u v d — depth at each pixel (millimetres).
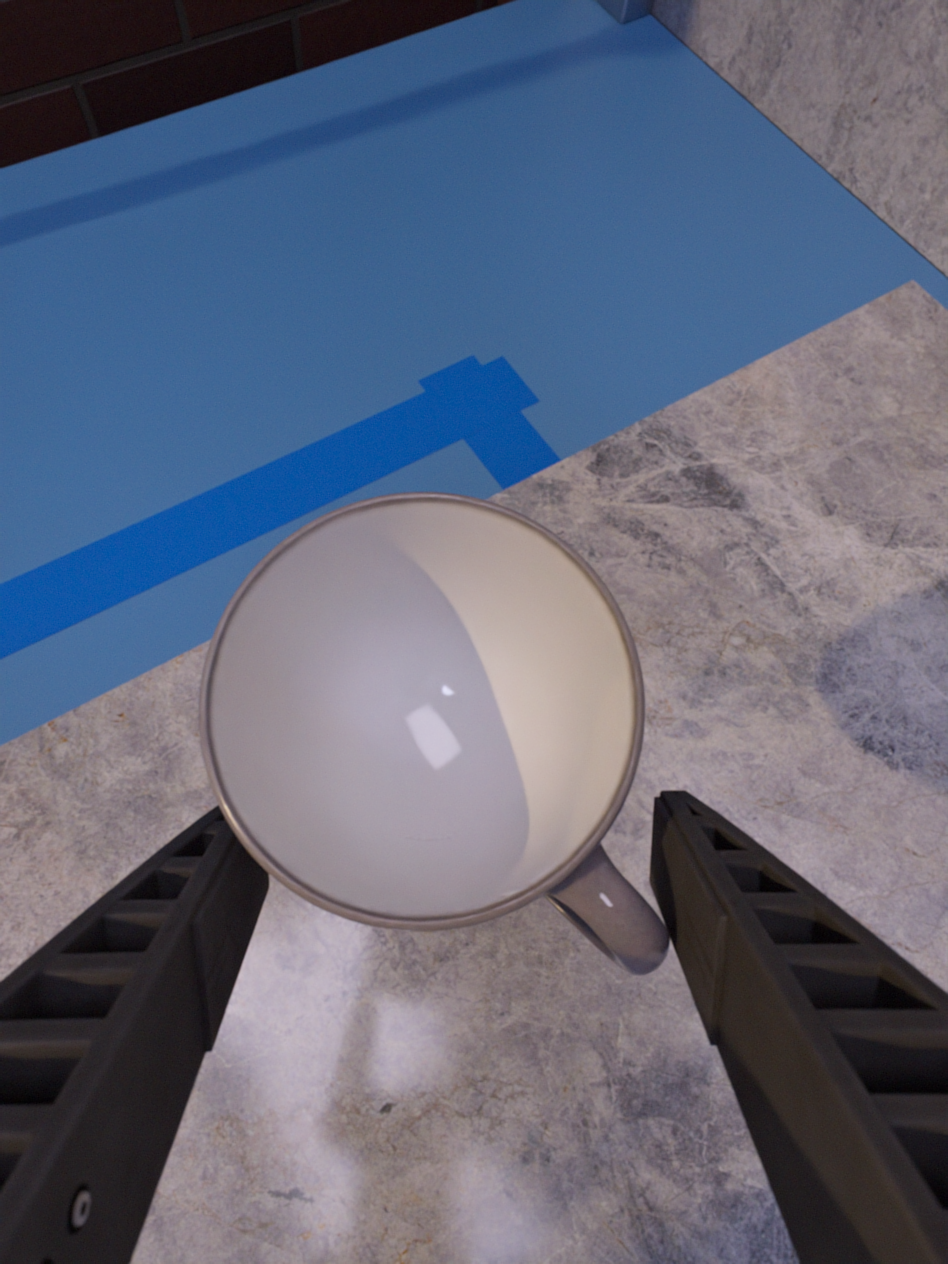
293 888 112
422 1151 306
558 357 468
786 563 419
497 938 338
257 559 405
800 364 474
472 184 522
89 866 341
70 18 747
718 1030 109
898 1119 73
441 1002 327
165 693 373
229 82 864
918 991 90
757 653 397
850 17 488
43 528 406
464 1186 302
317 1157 304
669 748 375
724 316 487
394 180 520
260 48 854
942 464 449
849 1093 76
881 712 388
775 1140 90
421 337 469
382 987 328
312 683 156
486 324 475
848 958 95
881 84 491
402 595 155
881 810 368
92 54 777
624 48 586
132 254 483
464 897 127
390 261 492
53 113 798
